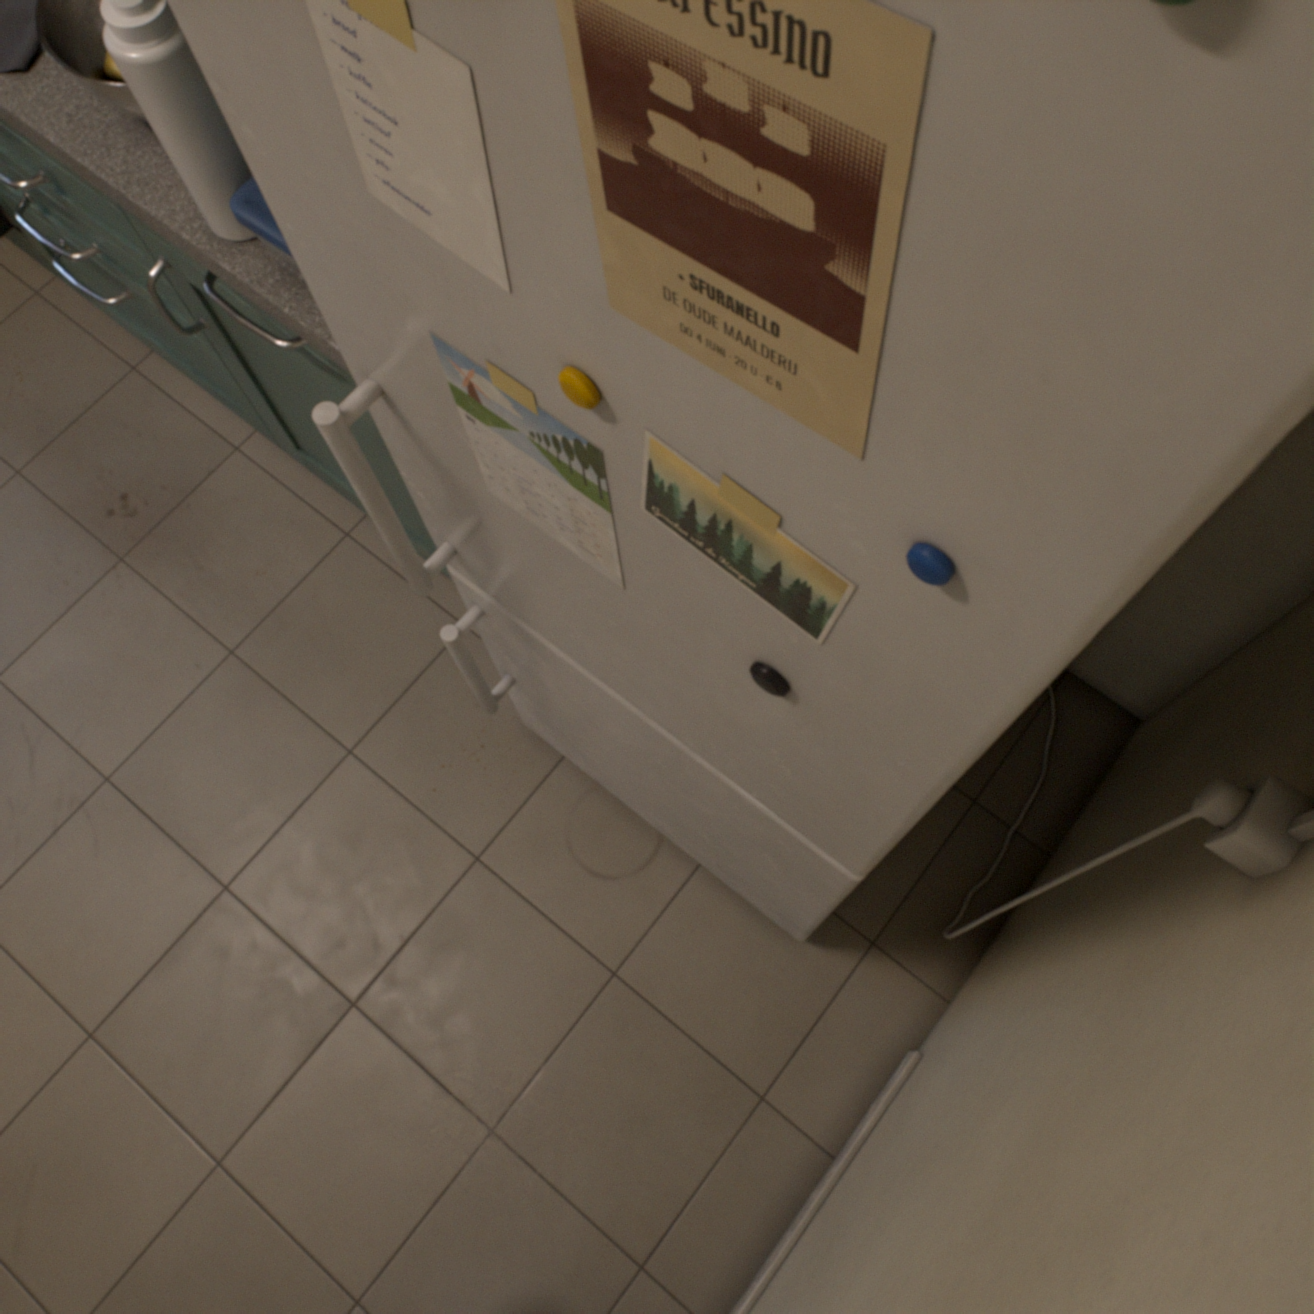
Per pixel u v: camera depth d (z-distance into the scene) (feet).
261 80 1.947
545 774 6.182
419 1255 5.369
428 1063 5.670
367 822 6.109
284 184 2.255
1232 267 0.959
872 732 2.487
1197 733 4.705
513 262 1.852
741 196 1.319
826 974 5.781
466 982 5.805
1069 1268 2.336
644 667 3.385
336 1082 5.648
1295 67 0.798
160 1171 5.521
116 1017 5.780
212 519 6.779
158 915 5.958
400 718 6.313
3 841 6.115
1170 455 1.187
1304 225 0.886
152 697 6.388
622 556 2.686
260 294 3.708
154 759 6.259
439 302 2.200
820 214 1.251
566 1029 5.714
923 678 2.071
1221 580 4.834
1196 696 5.270
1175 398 1.119
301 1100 5.622
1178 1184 2.148
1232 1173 1.991
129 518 6.793
